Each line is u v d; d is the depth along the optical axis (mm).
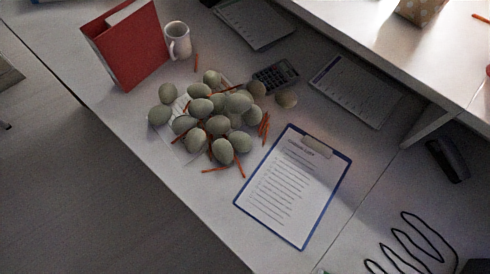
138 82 819
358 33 623
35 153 1538
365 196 714
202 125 758
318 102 837
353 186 723
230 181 708
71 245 1342
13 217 1382
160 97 754
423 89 580
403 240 669
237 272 1335
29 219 1383
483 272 586
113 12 665
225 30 947
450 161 730
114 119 767
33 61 1819
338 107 833
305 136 762
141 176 1518
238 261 1357
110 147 1583
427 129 676
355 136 792
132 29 683
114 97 799
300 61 906
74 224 1386
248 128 781
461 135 816
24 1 948
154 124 736
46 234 1357
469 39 637
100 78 826
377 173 744
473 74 589
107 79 826
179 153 734
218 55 895
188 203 677
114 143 1595
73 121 1642
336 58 906
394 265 643
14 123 1611
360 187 723
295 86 859
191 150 700
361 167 749
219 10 964
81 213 1411
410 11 639
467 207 717
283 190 702
